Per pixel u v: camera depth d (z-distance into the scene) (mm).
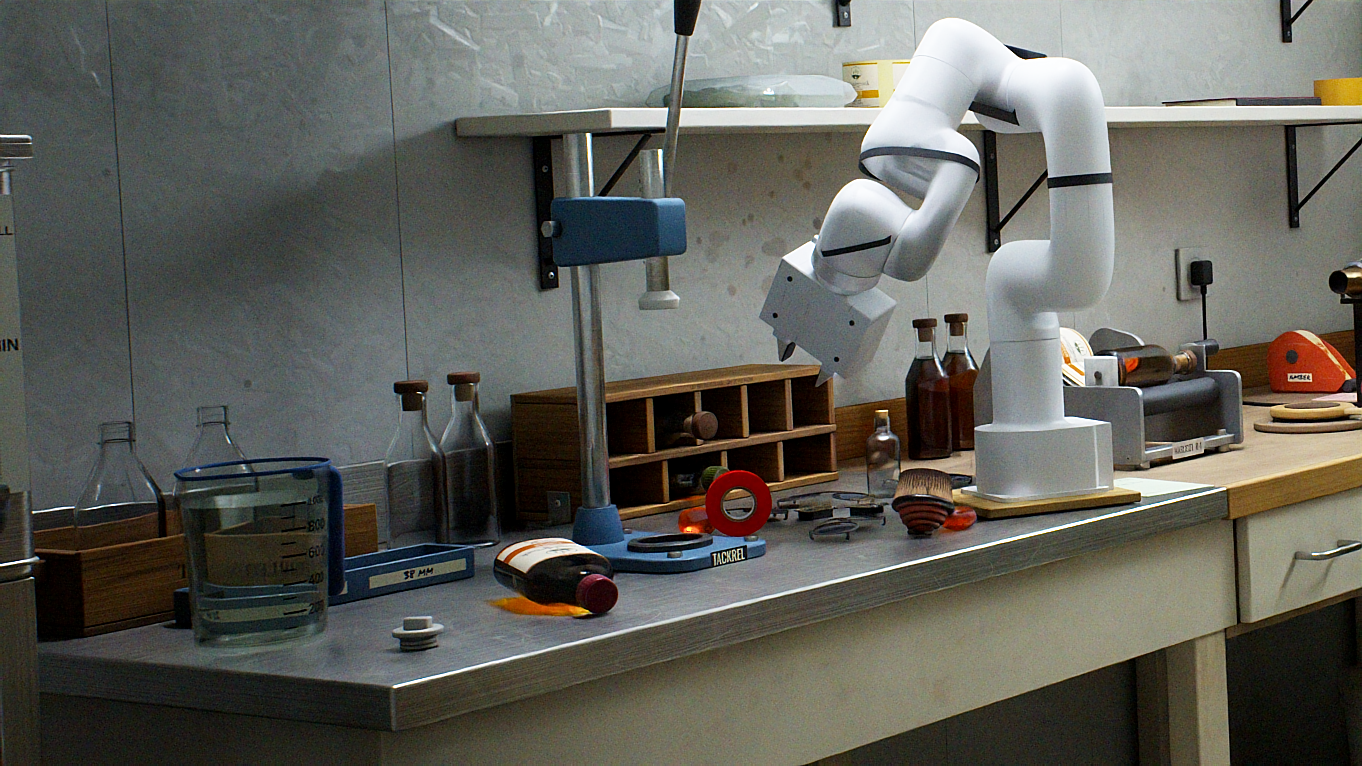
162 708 2164
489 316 2906
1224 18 4179
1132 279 3954
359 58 2766
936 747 3553
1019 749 3709
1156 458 3128
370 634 2191
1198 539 2912
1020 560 2590
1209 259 4136
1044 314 2815
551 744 2115
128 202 2546
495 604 2314
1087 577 2732
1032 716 3735
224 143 2632
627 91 3082
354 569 2374
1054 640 2683
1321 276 4431
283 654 2118
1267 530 3002
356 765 2008
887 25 3477
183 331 2593
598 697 2157
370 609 2325
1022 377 2787
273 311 2677
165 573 2321
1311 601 3084
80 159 2506
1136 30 3969
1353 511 3169
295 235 2699
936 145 2676
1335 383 4022
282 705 2025
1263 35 4279
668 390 2910
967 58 2720
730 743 2285
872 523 2732
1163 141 4028
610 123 2729
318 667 2050
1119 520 2735
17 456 1921
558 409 2856
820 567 2437
